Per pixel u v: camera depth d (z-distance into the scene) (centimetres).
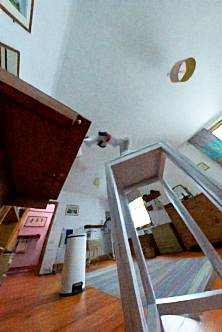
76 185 366.5
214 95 188.7
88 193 429.5
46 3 65.7
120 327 38.0
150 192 301.5
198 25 113.2
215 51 135.3
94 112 184.6
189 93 180.9
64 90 151.3
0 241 85.6
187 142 261.6
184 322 33.6
